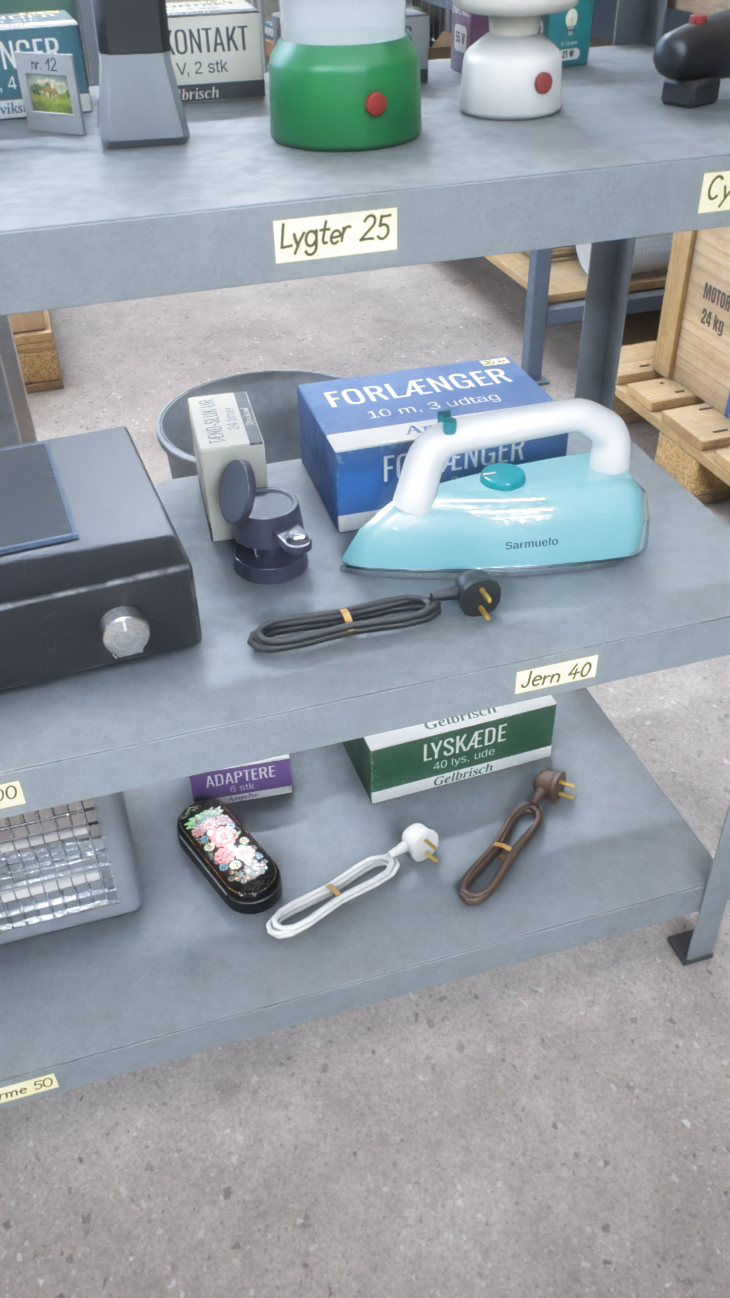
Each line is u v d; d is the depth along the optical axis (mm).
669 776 1487
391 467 1006
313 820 1246
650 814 1242
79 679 863
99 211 588
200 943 1111
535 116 749
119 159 684
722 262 1974
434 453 907
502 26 731
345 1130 1090
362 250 625
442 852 1203
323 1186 1046
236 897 1126
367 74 660
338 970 1081
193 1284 977
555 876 1171
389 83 668
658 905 1151
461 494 941
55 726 817
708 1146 1068
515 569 964
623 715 1591
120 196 612
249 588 962
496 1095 1117
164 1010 1048
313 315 2955
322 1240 1005
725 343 2016
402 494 933
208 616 929
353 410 1048
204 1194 1042
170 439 1516
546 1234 1005
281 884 1155
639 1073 1133
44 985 1074
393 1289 970
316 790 1286
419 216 624
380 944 1105
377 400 1065
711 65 752
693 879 1164
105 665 877
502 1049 1159
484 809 1254
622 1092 1116
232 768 1237
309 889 1165
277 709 827
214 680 858
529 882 1165
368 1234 1009
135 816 1258
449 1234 1007
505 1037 1170
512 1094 1117
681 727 1567
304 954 1097
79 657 843
